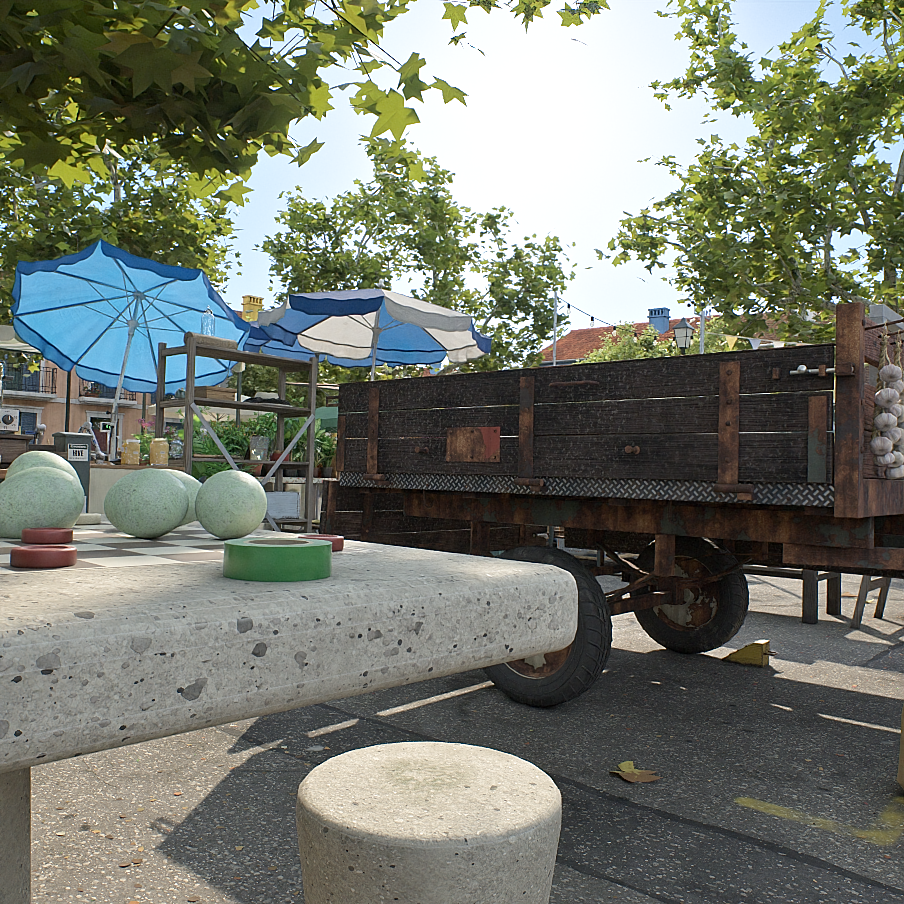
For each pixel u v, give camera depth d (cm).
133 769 214.0
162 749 229.7
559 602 54.0
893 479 238.8
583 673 266.8
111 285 608.3
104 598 37.3
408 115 327.5
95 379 663.2
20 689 30.6
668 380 234.1
